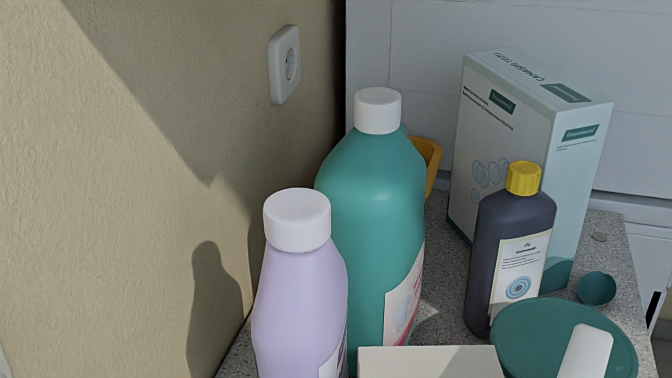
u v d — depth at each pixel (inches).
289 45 28.85
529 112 26.35
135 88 17.86
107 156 16.99
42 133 14.38
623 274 31.83
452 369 18.26
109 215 17.46
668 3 30.83
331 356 17.68
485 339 28.03
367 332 24.35
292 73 30.14
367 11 35.11
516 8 32.83
